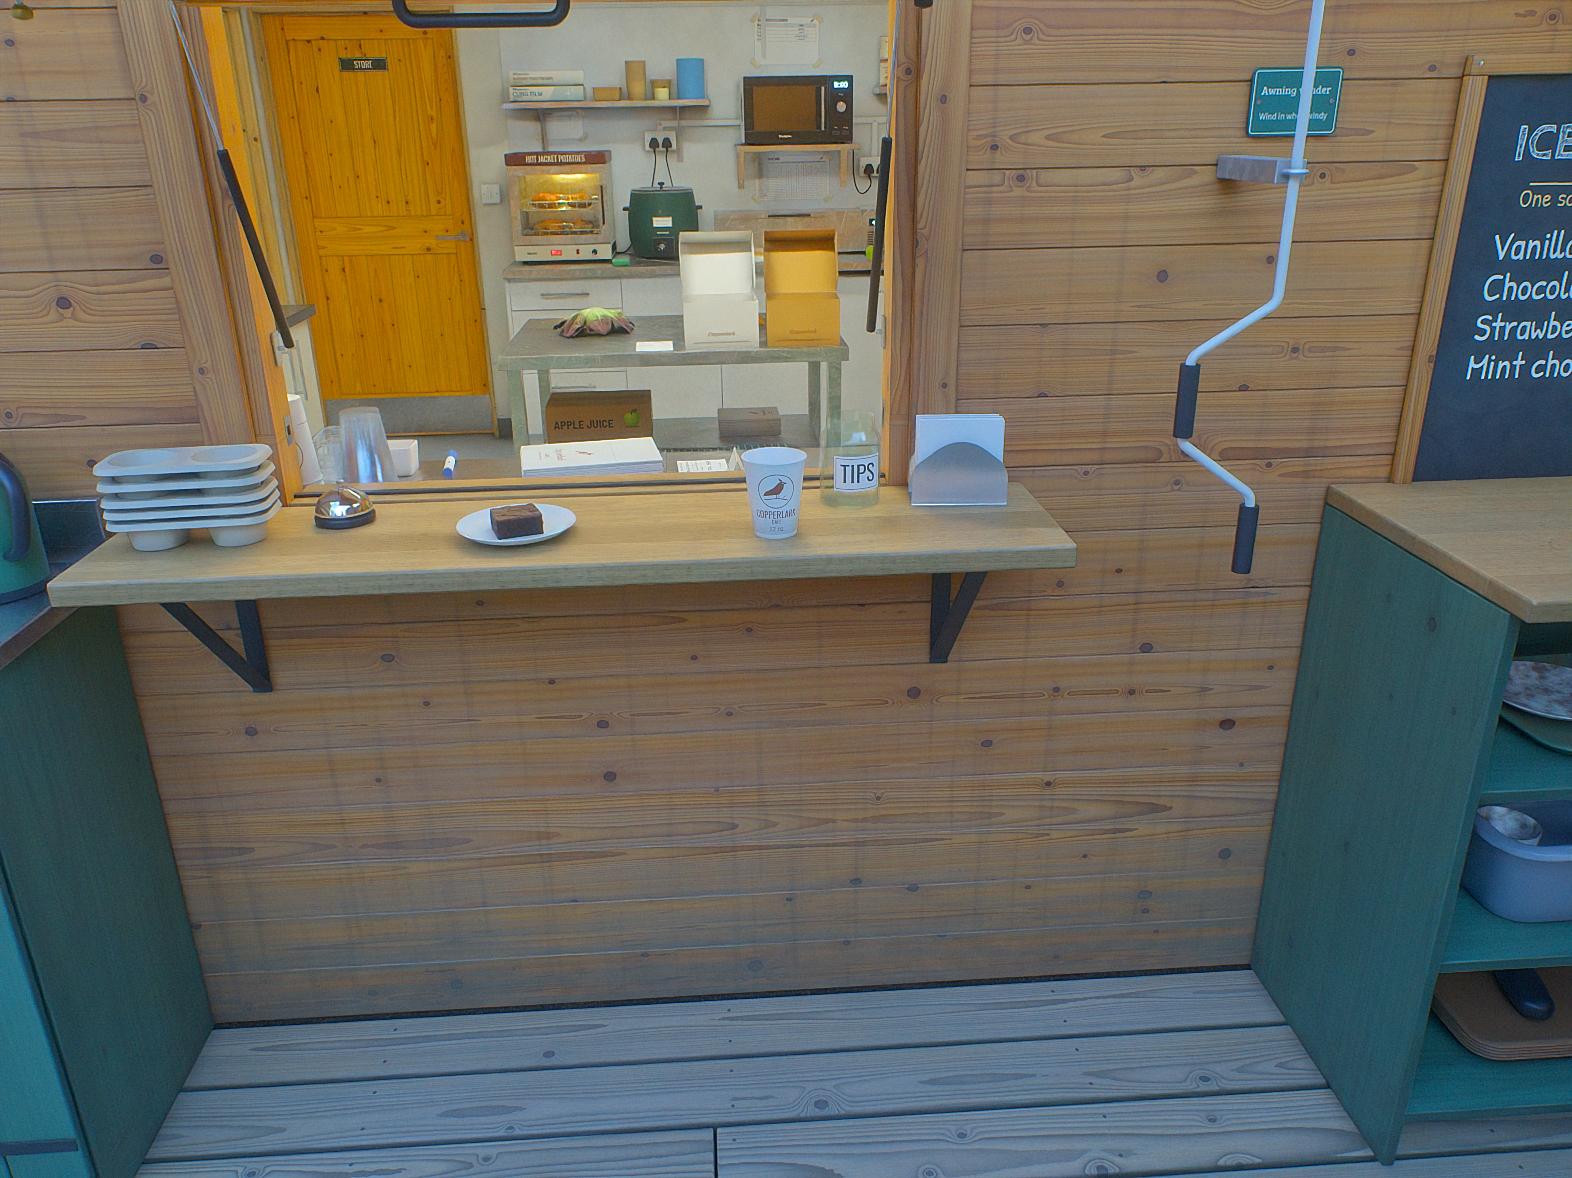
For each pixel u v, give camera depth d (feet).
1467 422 6.132
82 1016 5.595
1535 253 5.830
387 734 6.426
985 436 5.637
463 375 20.021
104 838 5.858
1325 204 5.709
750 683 6.455
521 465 7.092
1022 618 6.417
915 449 5.799
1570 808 6.698
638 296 17.617
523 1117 6.352
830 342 11.226
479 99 18.221
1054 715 6.659
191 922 6.793
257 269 5.488
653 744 6.554
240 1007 7.024
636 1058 6.742
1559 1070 6.107
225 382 5.618
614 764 6.585
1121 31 5.366
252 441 5.739
